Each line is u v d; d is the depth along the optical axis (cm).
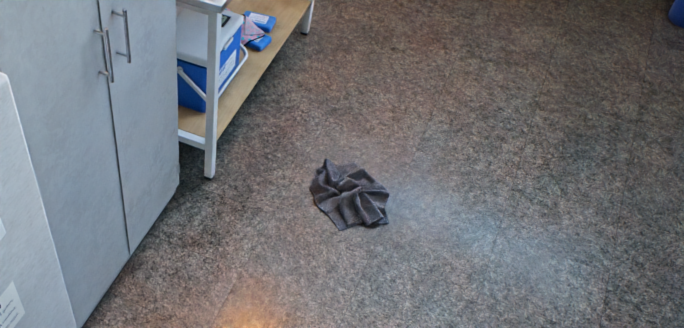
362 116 307.1
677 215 269.1
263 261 260.1
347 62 330.1
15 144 122.8
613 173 283.2
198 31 269.8
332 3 359.4
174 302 249.9
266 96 316.6
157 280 255.9
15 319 148.1
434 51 333.7
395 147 295.0
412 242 264.0
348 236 266.4
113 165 212.5
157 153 242.5
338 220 270.8
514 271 254.8
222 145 298.0
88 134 189.7
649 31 339.5
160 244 266.1
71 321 177.0
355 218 270.2
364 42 339.1
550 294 248.4
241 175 287.1
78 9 161.5
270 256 261.5
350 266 257.8
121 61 191.3
